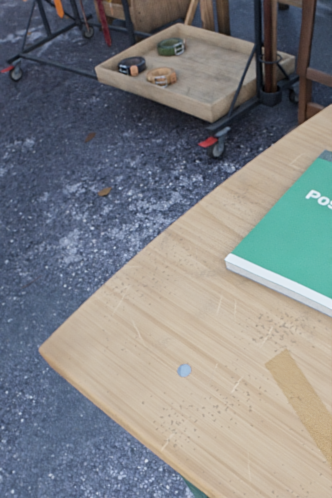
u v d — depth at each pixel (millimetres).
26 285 1348
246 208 363
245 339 318
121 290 331
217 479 284
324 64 1235
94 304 326
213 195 368
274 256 334
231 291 332
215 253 345
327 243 339
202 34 1641
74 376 306
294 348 317
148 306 326
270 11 1184
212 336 318
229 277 337
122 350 313
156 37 1621
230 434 294
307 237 341
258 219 358
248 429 296
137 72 1555
